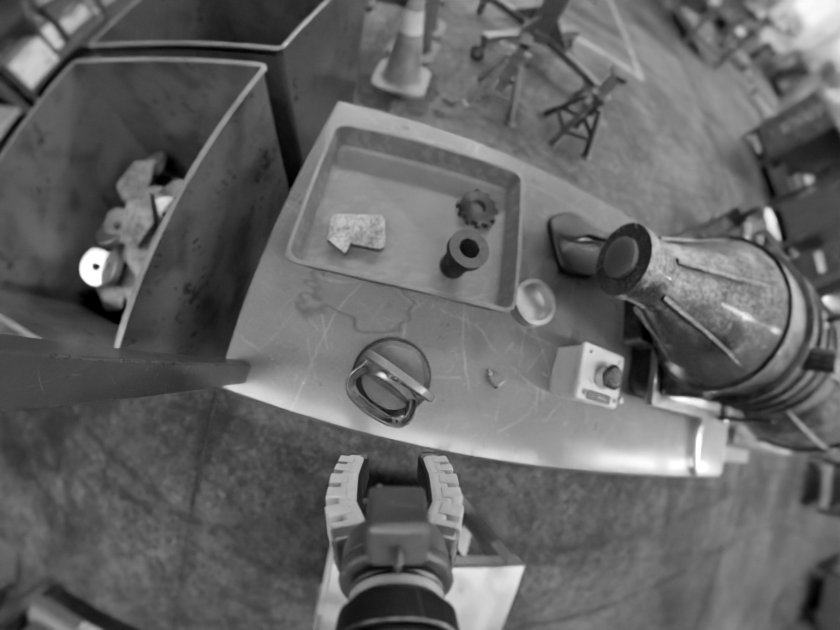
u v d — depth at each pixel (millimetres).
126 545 683
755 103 2560
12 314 284
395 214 483
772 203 869
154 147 667
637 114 1493
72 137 435
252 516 798
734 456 1009
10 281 384
